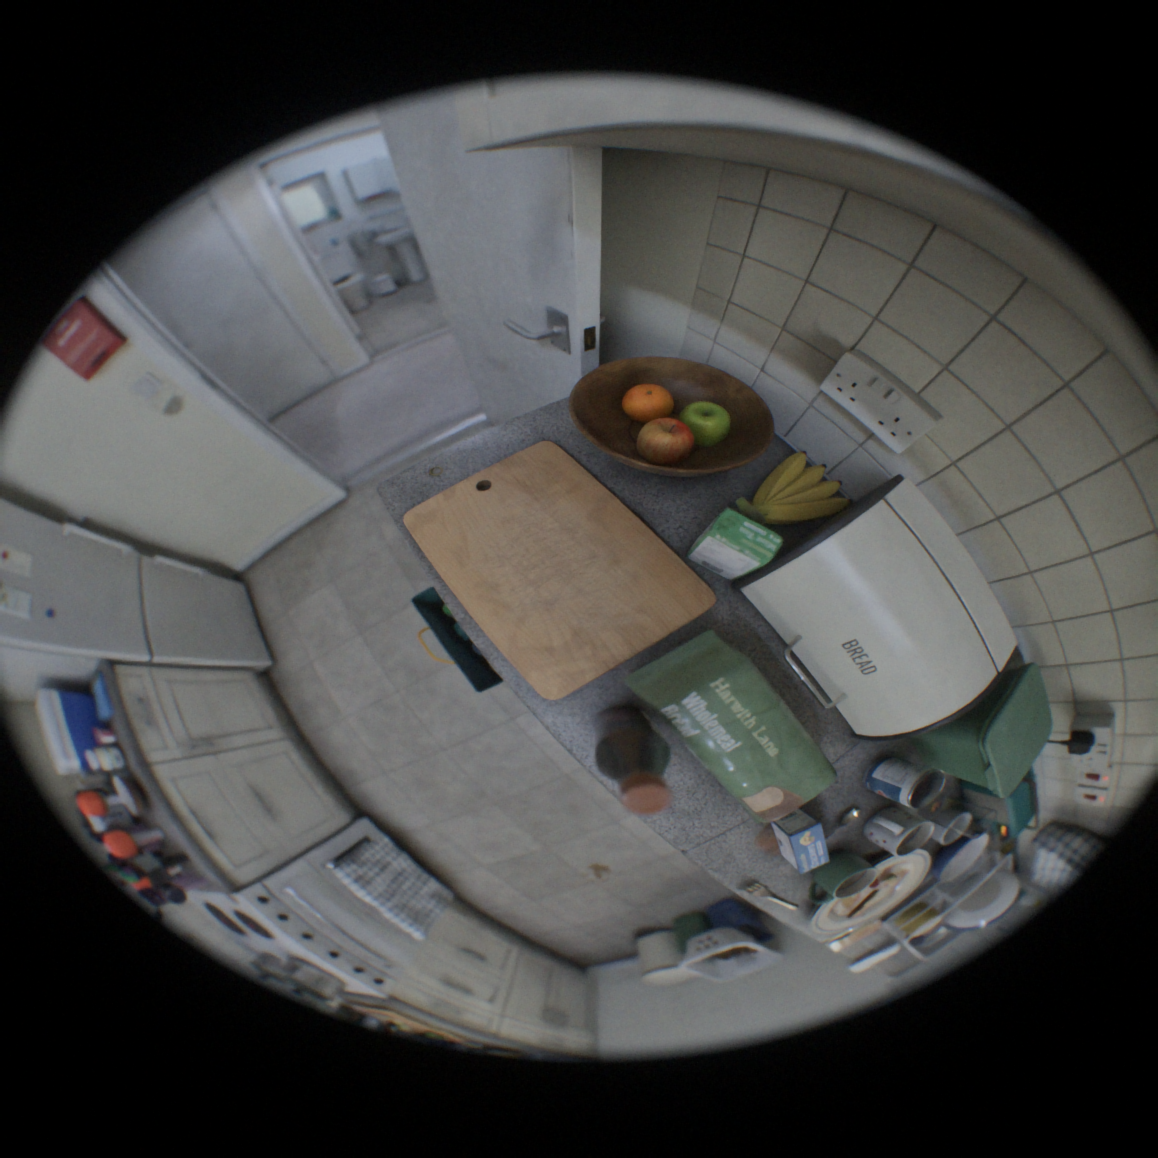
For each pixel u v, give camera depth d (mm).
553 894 940
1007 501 246
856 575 325
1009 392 165
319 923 296
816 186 106
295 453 1107
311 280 969
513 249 367
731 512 363
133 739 341
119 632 483
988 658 262
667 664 380
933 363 225
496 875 974
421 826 1052
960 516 327
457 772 1150
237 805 530
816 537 338
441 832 1047
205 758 567
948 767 297
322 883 482
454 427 1635
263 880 337
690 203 231
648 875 983
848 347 304
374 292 2313
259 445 922
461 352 1099
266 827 550
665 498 500
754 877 315
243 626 1167
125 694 414
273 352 1287
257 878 333
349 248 1617
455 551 455
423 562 471
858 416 352
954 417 252
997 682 248
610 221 345
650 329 568
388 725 1203
